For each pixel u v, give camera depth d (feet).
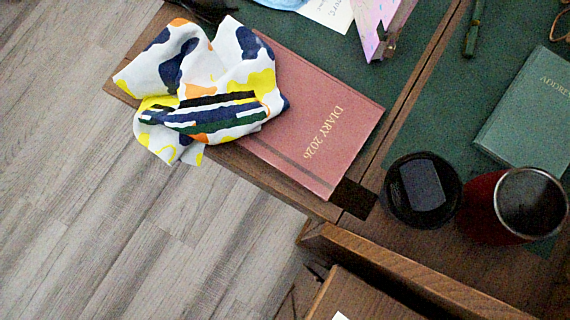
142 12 4.756
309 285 2.324
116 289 4.090
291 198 1.775
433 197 1.479
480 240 1.624
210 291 4.096
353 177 1.796
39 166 4.350
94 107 4.499
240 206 4.283
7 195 4.280
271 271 4.145
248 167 1.801
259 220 4.254
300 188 1.783
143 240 4.196
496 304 1.148
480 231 1.549
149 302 4.067
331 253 2.662
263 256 4.176
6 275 4.107
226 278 4.125
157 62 1.660
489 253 1.732
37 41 4.662
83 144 4.408
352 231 1.745
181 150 1.734
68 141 4.413
